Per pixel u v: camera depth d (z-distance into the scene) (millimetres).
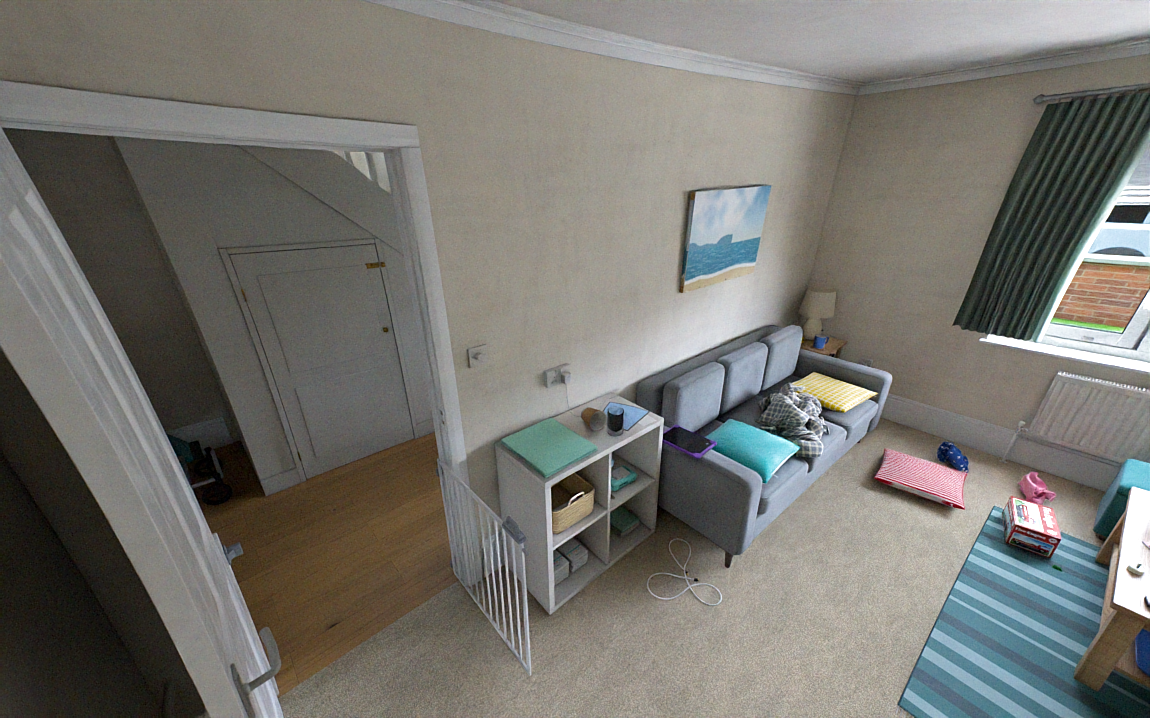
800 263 3752
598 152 2017
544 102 1773
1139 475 2643
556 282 2085
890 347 3685
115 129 1114
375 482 3056
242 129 1230
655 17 1626
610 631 2113
